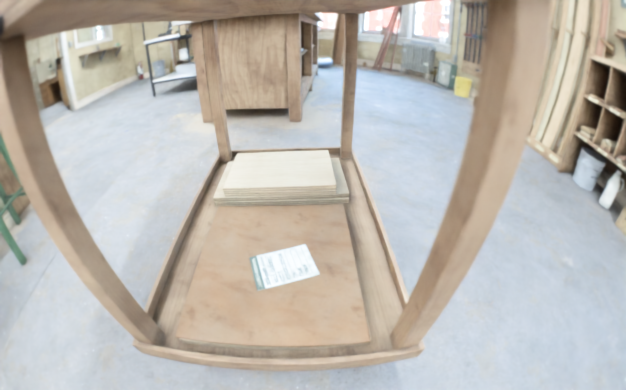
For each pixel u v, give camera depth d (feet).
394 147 5.231
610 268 1.989
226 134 3.473
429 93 9.826
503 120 0.596
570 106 4.414
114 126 7.036
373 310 1.727
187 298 1.686
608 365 0.930
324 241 2.247
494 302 2.119
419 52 12.120
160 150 5.229
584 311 1.652
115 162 4.804
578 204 3.369
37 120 0.604
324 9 2.313
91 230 2.960
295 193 2.736
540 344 1.560
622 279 1.737
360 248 2.268
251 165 3.071
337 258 2.079
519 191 3.823
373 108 7.557
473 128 0.736
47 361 1.190
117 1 0.657
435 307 1.096
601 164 3.337
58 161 5.003
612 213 2.989
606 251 2.273
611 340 1.150
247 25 5.343
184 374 1.596
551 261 2.418
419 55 12.191
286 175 2.875
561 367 1.250
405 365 1.725
